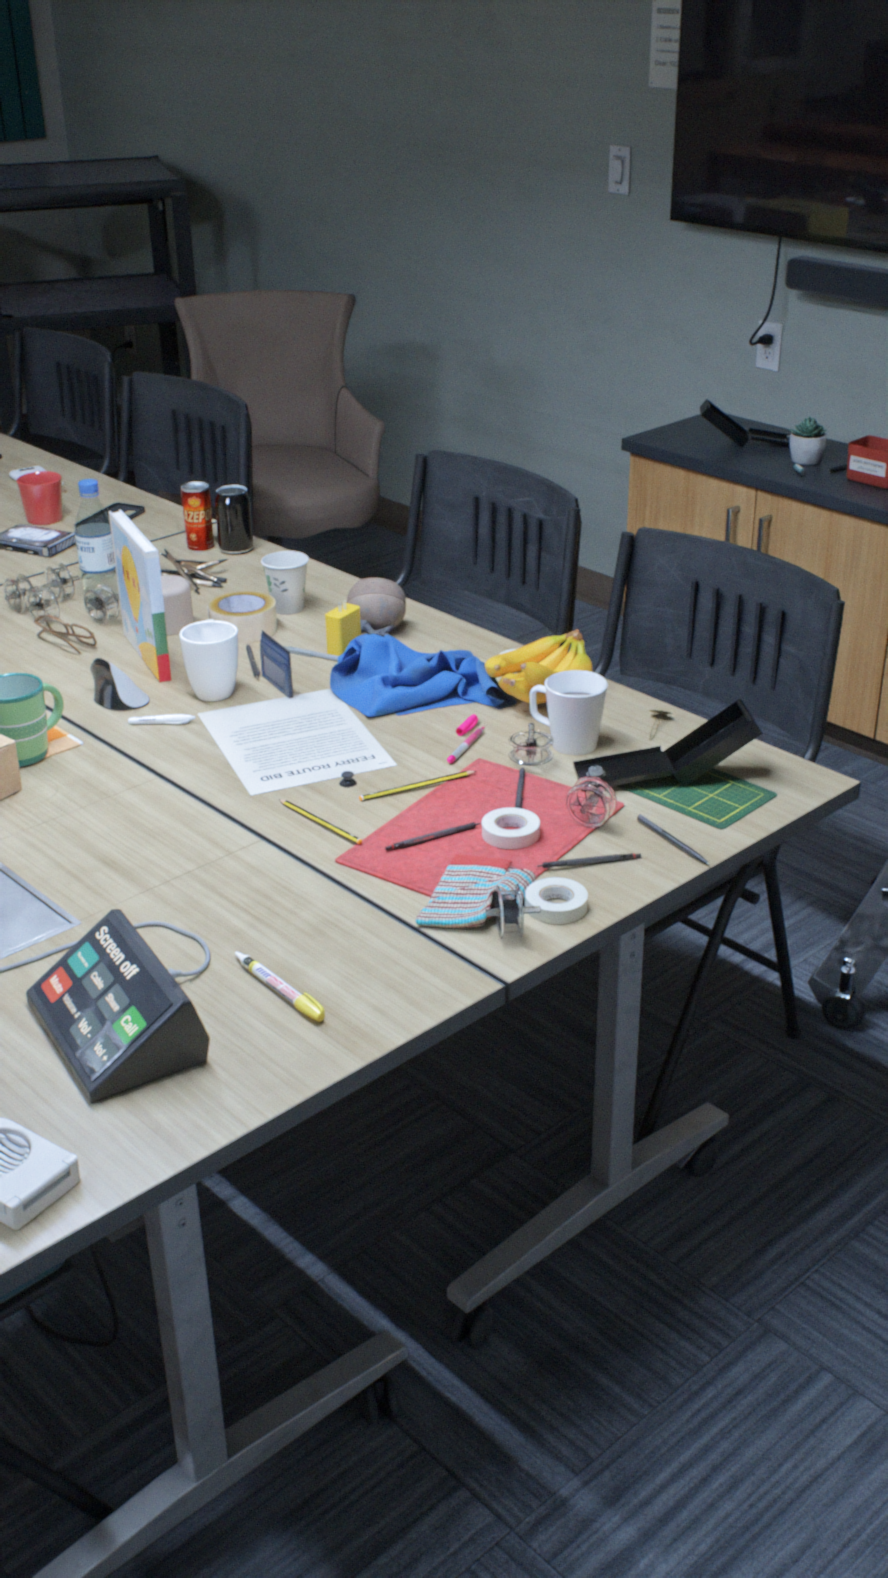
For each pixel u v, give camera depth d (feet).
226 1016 5.838
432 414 16.349
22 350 13.638
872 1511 6.792
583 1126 8.935
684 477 12.745
